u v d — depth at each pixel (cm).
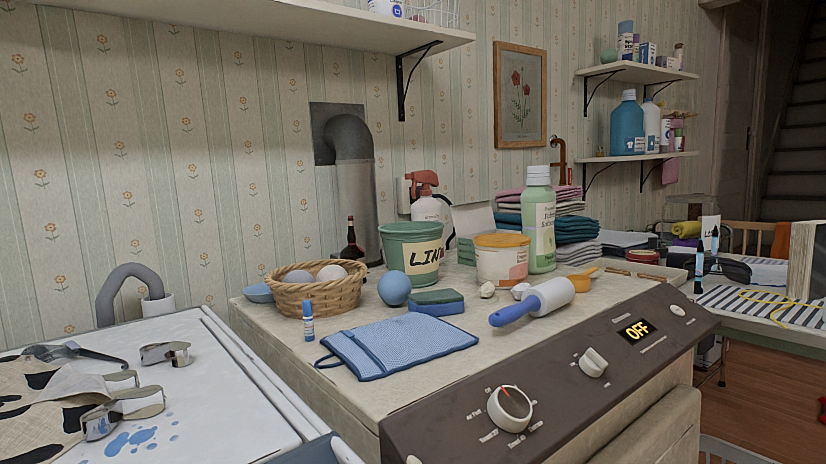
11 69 78.3
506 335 68.1
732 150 330.4
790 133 383.0
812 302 96.9
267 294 89.1
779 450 176.1
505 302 83.5
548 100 177.4
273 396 53.5
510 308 69.8
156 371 61.6
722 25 282.6
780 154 379.6
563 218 130.3
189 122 96.4
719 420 196.3
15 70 78.6
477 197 156.5
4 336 81.0
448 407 50.5
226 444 44.4
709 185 298.8
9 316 81.1
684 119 257.8
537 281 96.4
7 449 44.9
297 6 85.3
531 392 55.8
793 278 99.5
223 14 87.9
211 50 97.9
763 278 112.7
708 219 135.4
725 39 286.0
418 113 136.1
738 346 267.0
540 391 56.4
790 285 100.1
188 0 80.1
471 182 153.8
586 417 54.9
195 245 99.4
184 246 98.1
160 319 84.6
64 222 84.7
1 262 79.8
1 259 79.7
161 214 94.7
